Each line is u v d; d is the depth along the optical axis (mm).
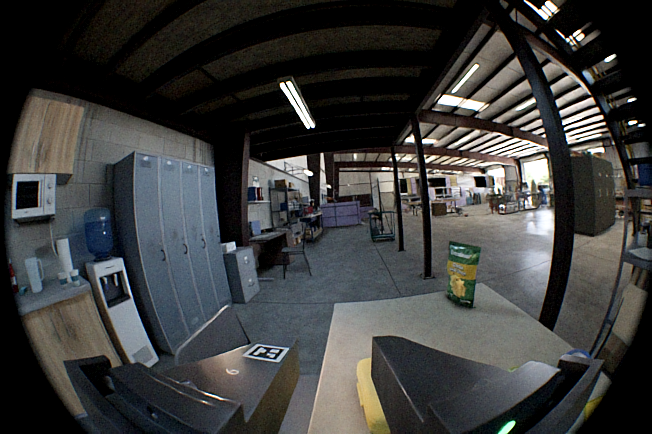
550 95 436
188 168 1805
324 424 277
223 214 3073
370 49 1559
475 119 9273
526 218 5922
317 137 4160
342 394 369
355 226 10362
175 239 1579
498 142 12816
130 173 1099
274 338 89
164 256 1375
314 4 943
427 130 13167
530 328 372
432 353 63
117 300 839
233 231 3071
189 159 2326
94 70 522
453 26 957
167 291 1362
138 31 546
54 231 437
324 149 4652
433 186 22985
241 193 2912
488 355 363
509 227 5001
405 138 15414
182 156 2180
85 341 354
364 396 301
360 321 718
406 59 1595
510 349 340
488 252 3249
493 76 5034
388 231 7607
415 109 2458
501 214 8069
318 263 4260
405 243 5230
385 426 221
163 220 1443
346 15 1053
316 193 10567
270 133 3643
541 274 1725
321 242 6743
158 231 1370
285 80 1565
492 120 8949
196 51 1143
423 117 9671
